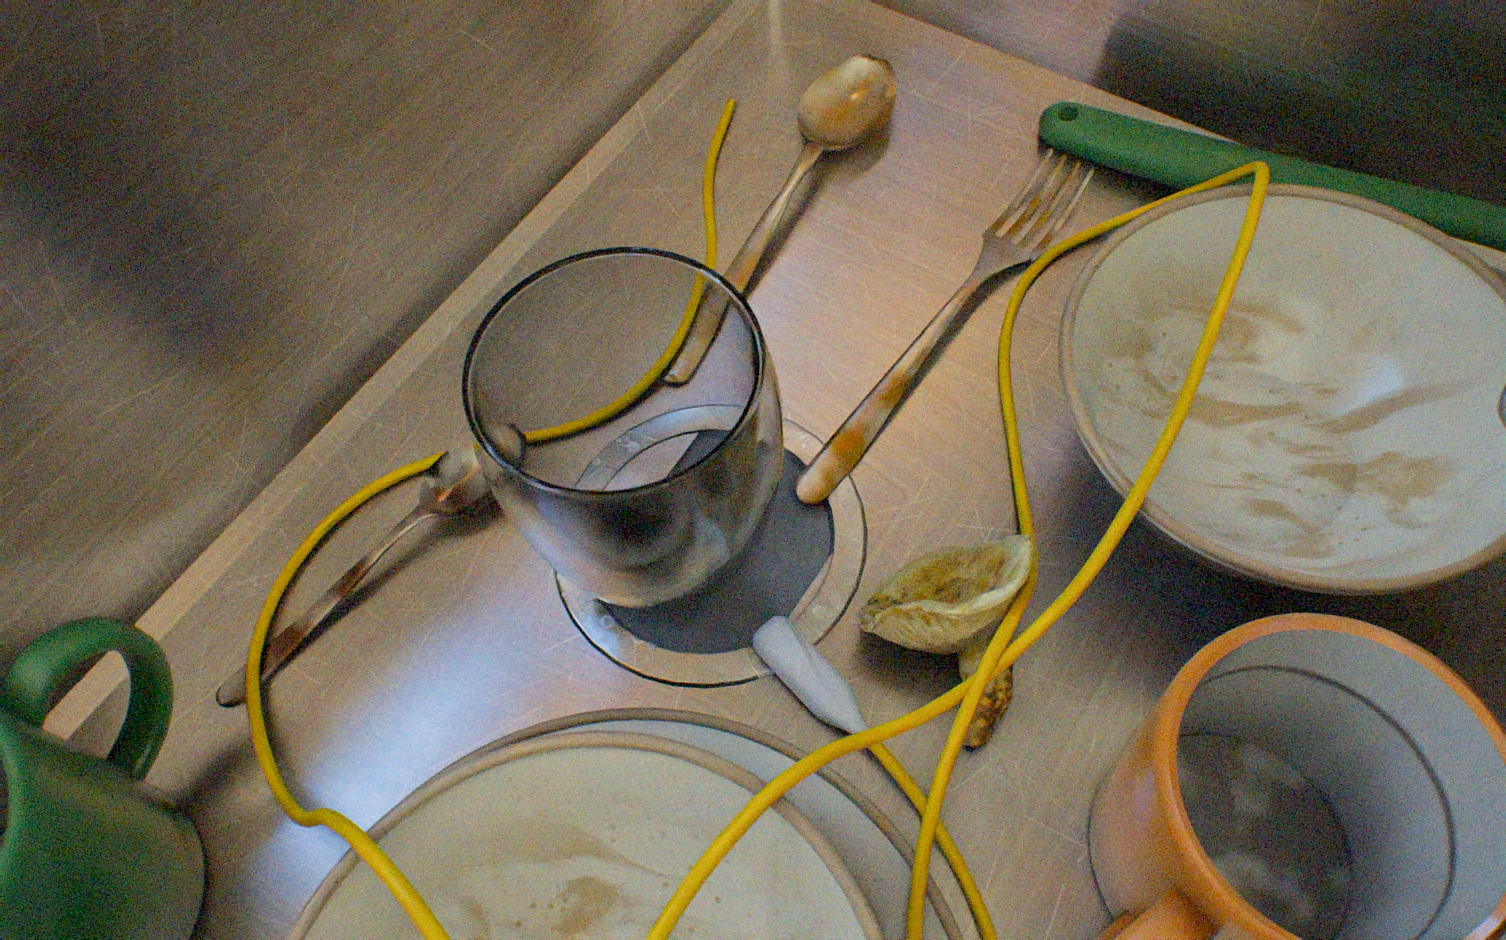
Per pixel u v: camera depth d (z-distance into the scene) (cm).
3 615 34.1
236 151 33.5
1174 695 26.6
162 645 38.5
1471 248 44.3
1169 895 25.9
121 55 29.1
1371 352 39.1
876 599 37.7
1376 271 38.2
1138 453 38.8
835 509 40.1
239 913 34.2
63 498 34.0
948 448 41.2
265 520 40.7
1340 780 32.6
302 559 39.6
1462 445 36.2
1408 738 29.0
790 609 38.6
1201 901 25.2
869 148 48.5
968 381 42.5
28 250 29.4
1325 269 39.0
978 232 46.0
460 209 43.5
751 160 48.5
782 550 39.7
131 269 32.3
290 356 39.3
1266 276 39.8
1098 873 32.8
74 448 33.5
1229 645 27.2
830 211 46.9
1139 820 27.4
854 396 42.5
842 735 36.2
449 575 39.5
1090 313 37.2
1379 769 30.7
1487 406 35.8
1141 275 38.7
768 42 52.0
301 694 37.6
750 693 37.0
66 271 30.6
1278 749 34.1
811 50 51.6
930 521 39.8
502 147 43.9
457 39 39.1
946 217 46.5
